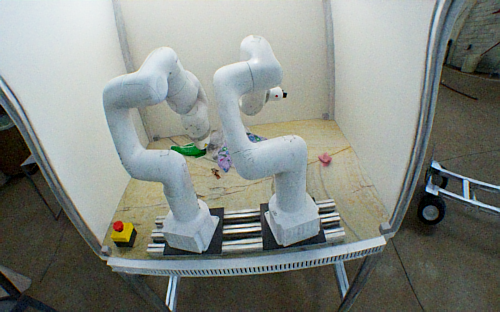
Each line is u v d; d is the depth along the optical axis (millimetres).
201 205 731
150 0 931
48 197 2471
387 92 641
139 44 1057
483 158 1896
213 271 685
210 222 719
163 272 702
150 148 1283
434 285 1105
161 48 528
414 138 487
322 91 1202
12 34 435
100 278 1534
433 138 2334
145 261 714
